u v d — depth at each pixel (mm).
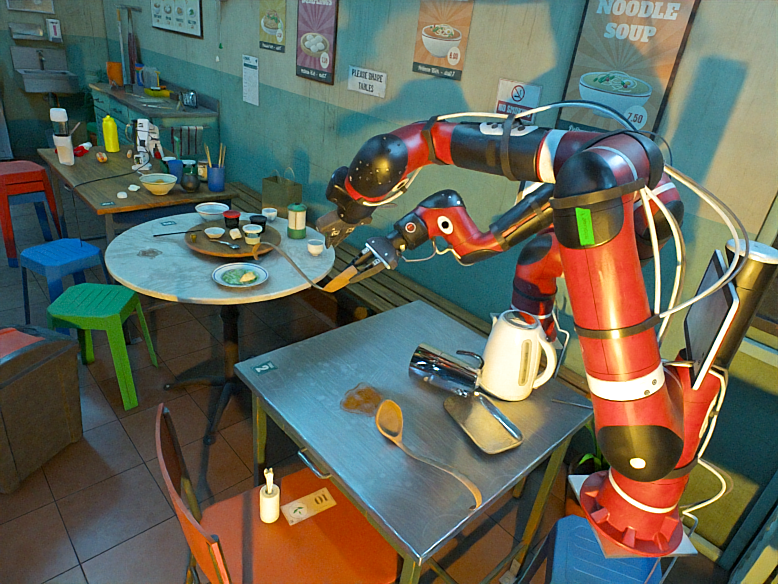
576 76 1761
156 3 4078
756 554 1550
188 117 3633
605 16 1643
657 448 716
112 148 2980
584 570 1256
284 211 3028
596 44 1685
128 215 2309
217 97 3732
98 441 1983
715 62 1465
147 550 1613
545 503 1542
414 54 2274
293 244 2104
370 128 2608
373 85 2511
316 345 1467
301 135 3067
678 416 750
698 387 768
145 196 2390
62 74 4954
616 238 640
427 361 1309
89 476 1832
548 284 1546
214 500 1815
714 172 1536
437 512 1001
